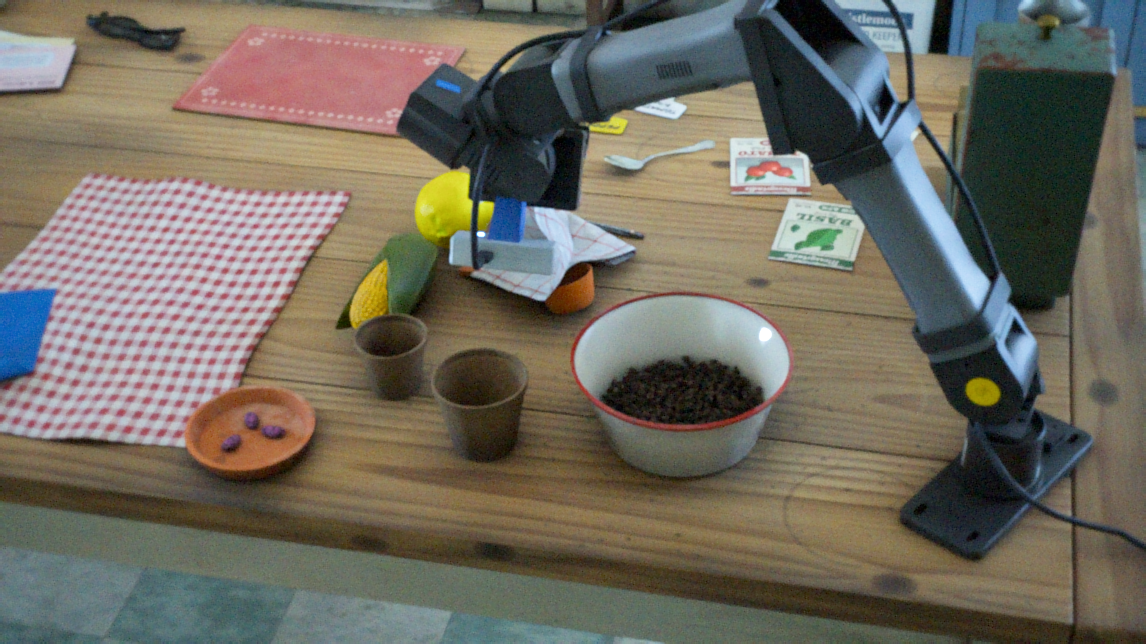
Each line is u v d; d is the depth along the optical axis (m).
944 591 1.303
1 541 1.591
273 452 1.453
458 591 1.487
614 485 1.413
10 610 2.359
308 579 1.524
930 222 1.266
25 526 1.570
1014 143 1.384
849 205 1.744
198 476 1.442
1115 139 1.829
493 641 2.277
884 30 3.189
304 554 1.504
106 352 1.585
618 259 1.677
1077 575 1.312
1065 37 1.353
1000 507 1.361
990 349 1.292
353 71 2.007
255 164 1.853
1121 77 1.937
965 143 1.396
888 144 1.232
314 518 1.396
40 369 1.563
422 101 1.389
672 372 1.494
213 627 2.317
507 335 1.586
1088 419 1.459
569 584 1.449
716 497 1.397
